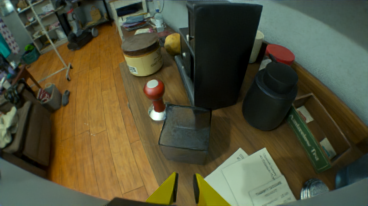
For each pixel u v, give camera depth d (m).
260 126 0.281
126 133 1.274
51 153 1.114
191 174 0.257
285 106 0.231
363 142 0.225
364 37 0.184
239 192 0.228
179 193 0.235
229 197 0.225
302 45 0.349
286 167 0.248
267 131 0.303
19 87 0.889
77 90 1.683
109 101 1.529
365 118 0.231
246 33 0.208
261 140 0.291
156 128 0.322
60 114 1.434
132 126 1.320
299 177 0.230
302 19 0.311
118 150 1.168
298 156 0.258
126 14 1.701
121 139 1.235
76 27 2.348
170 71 0.444
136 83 0.418
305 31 0.320
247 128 0.312
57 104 1.446
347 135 0.267
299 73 0.366
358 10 0.172
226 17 0.181
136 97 0.383
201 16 0.173
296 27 0.340
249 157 0.269
